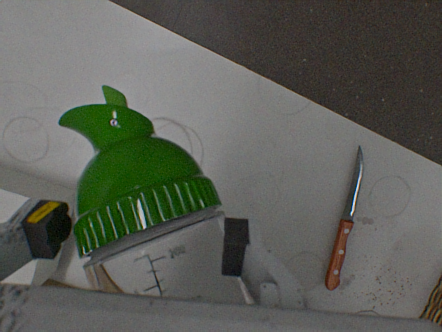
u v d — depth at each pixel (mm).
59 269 430
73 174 412
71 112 146
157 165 126
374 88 1146
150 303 80
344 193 430
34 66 390
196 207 125
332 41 1115
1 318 73
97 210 119
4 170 396
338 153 421
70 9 382
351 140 419
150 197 118
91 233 119
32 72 391
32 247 119
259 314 80
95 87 396
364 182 429
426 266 451
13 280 357
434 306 442
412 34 1122
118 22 386
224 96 404
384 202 434
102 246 119
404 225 440
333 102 1147
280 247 438
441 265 451
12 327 72
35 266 356
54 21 383
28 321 73
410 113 1164
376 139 420
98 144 143
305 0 1091
